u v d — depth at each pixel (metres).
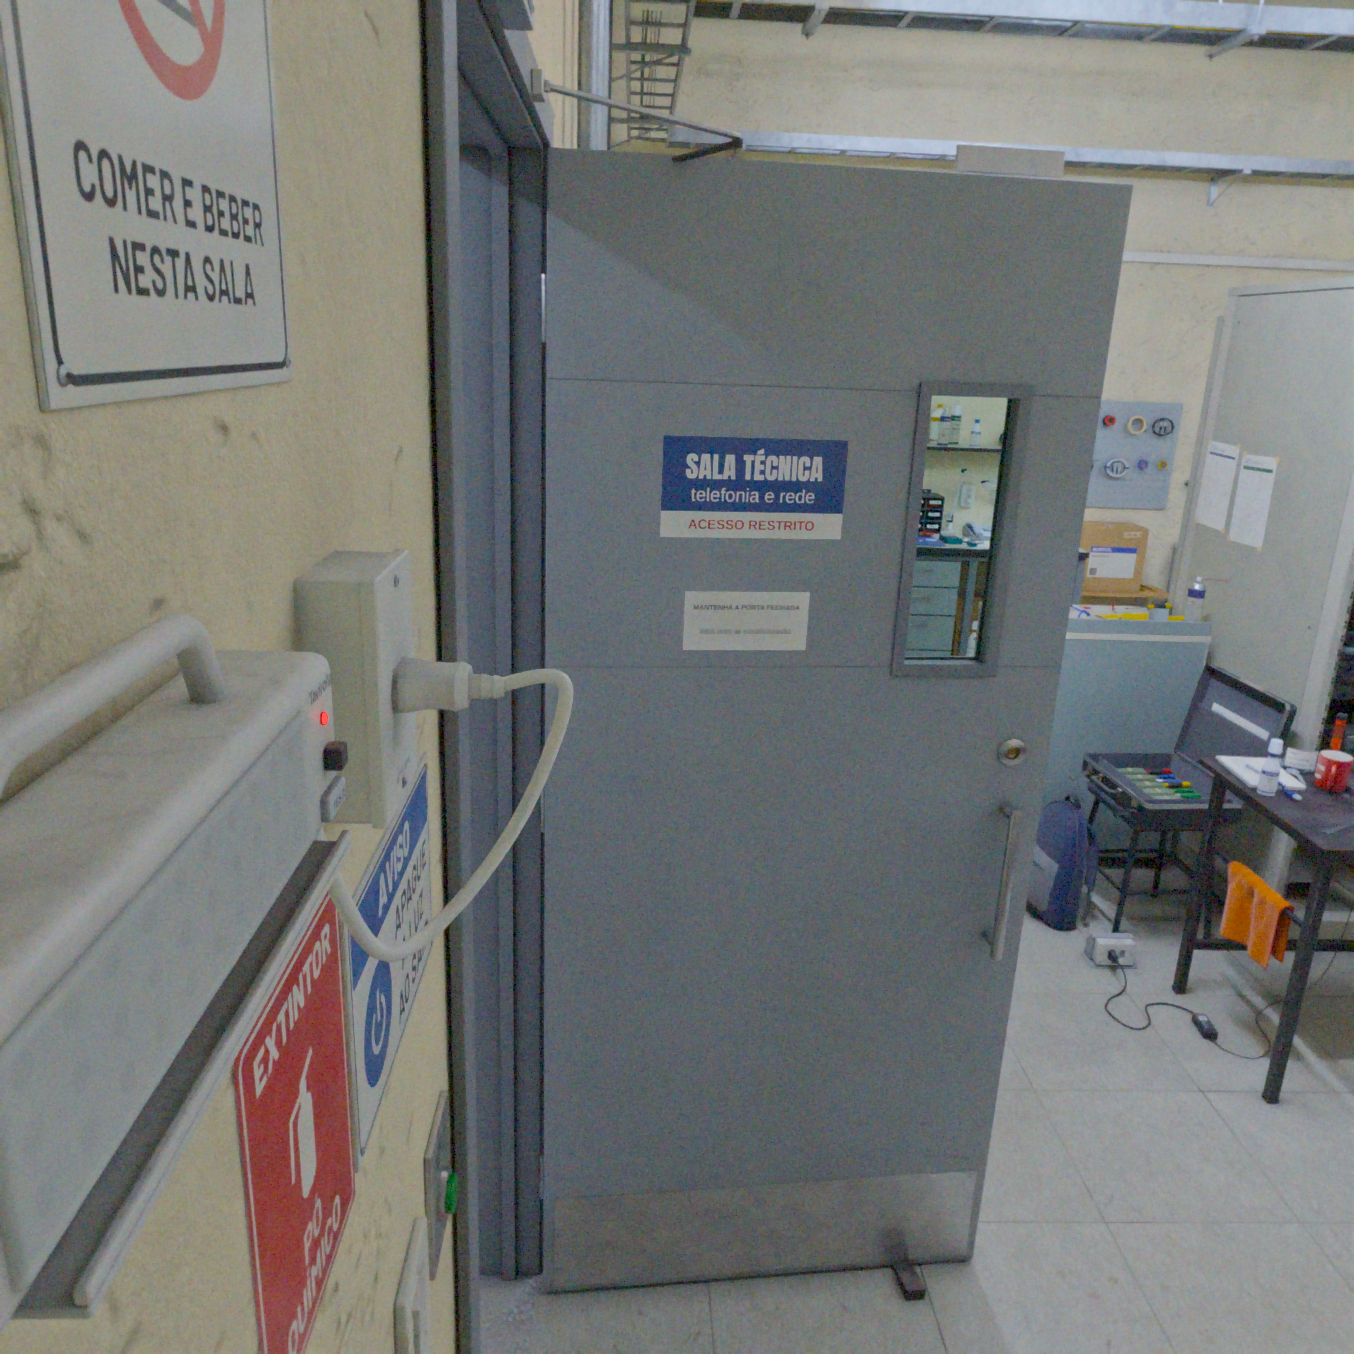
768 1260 2.237
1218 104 5.565
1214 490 3.945
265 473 0.430
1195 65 5.508
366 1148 0.628
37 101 0.256
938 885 2.024
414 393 0.723
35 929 0.189
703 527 1.764
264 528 0.430
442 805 0.881
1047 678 1.927
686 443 1.720
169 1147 0.215
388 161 0.630
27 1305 0.184
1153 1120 2.768
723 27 5.378
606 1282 2.200
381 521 0.636
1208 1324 2.188
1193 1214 2.468
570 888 1.926
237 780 0.273
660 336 1.667
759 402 1.717
